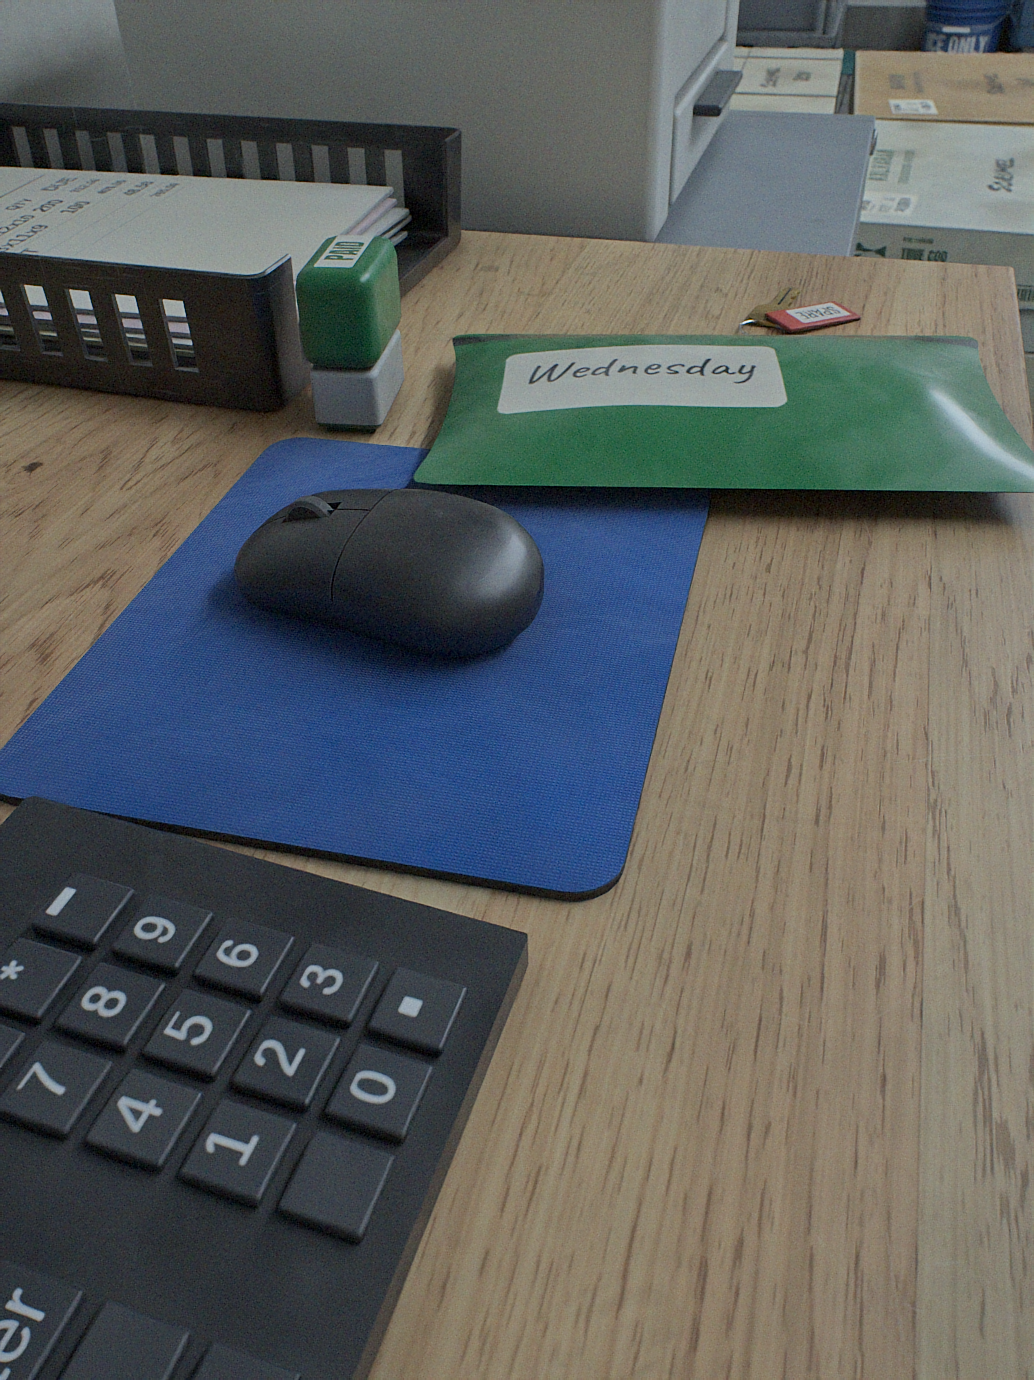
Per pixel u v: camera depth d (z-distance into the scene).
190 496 0.481
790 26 3.568
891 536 0.444
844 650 0.389
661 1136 0.255
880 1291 0.228
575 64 0.722
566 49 0.718
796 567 0.429
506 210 0.788
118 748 0.353
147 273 0.509
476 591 0.366
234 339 0.517
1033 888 0.307
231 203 0.692
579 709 0.362
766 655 0.388
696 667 0.384
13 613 0.418
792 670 0.381
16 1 0.897
